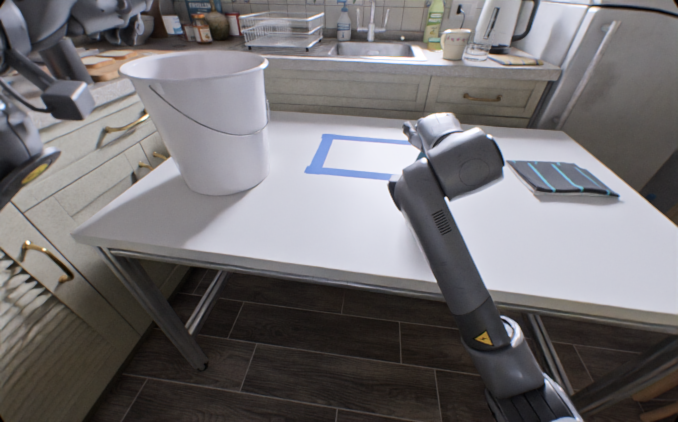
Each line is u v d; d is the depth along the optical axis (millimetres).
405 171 340
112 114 804
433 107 1129
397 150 831
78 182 720
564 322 1179
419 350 1079
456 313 360
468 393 966
